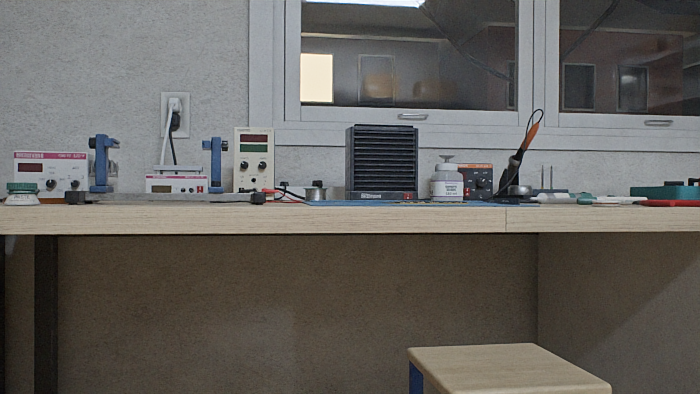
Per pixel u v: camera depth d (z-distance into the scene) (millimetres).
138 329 1462
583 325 1314
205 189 1231
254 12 1489
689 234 991
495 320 1597
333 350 1533
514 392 849
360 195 1248
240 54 1493
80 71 1437
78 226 767
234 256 1494
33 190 817
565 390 862
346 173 1285
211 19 1482
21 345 1422
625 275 1164
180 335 1477
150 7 1460
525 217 857
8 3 1412
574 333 1351
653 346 1080
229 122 1490
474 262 1587
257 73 1491
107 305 1450
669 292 1038
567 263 1383
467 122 1756
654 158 1662
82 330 1442
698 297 970
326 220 814
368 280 1545
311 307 1524
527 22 1781
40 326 1354
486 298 1593
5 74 1413
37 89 1423
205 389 1486
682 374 1006
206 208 791
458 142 1570
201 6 1478
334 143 1521
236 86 1492
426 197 1567
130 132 1455
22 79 1418
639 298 1120
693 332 980
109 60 1447
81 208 768
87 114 1440
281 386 1514
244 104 1495
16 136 1417
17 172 1147
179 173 1473
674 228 892
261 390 1507
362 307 1544
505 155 1598
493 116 1768
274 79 1670
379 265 1549
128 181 1456
